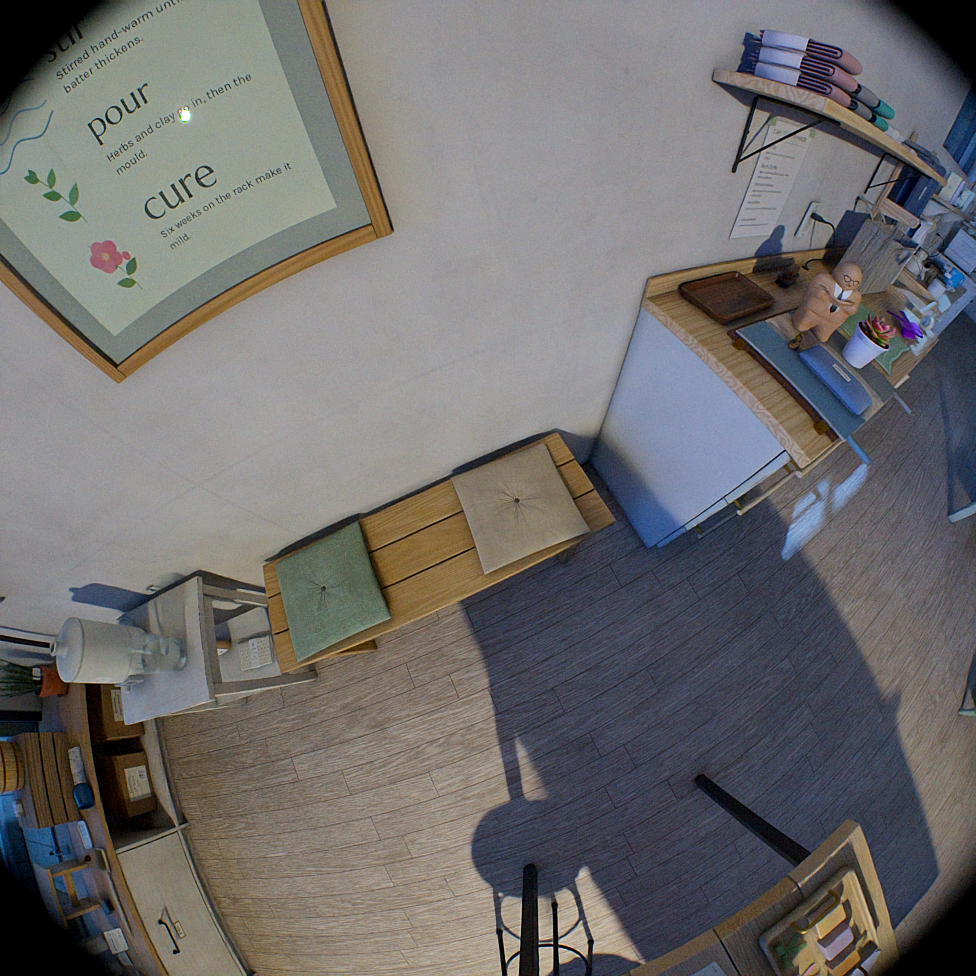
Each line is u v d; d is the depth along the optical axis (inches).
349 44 6.42
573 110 11.76
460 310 20.92
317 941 22.00
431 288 18.60
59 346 8.73
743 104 12.11
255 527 30.06
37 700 23.45
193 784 34.08
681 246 22.92
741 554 46.71
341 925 24.18
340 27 5.68
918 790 20.61
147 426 15.56
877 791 23.88
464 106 10.38
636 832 30.46
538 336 26.20
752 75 9.08
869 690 32.53
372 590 31.75
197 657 25.71
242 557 33.32
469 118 10.96
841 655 36.44
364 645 42.22
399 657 44.72
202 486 22.13
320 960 19.91
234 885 25.51
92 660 18.17
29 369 8.06
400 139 10.81
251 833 31.04
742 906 20.98
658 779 33.70
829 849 9.52
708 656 40.58
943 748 22.22
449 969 20.74
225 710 40.96
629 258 22.40
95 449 14.02
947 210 21.17
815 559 44.32
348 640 30.91
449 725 39.91
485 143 12.30
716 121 13.29
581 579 47.91
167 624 27.40
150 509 20.60
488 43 7.97
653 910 23.78
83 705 25.48
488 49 8.22
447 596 32.40
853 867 7.87
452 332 22.23
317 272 14.60
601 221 18.71
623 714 38.59
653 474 38.97
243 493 25.33
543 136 12.75
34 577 16.31
